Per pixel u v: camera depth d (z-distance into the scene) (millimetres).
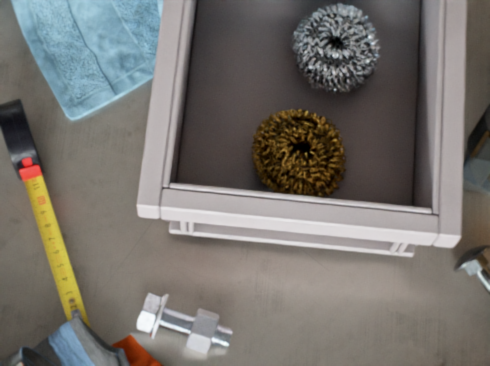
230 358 717
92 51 783
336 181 757
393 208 678
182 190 676
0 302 723
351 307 732
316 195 740
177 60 707
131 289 730
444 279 741
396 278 740
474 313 734
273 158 730
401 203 753
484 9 813
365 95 780
